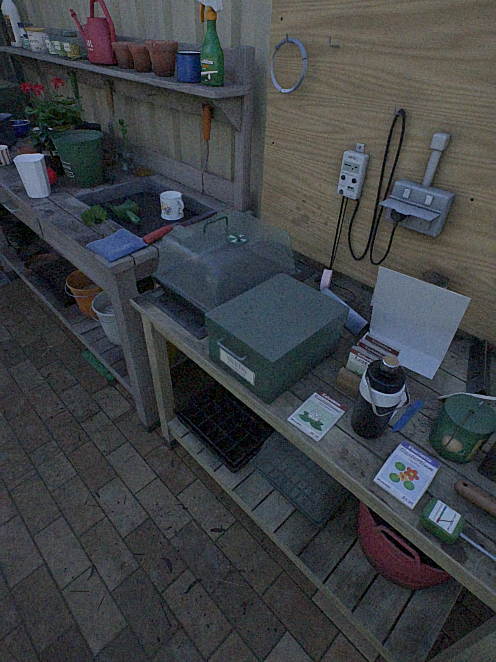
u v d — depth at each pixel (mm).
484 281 979
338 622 1221
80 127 1904
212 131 1573
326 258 1317
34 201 1532
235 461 1421
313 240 1325
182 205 1505
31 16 2228
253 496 1323
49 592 1265
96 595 1262
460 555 657
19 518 1444
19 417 1794
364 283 1248
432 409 898
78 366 2053
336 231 1219
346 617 1125
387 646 1018
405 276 881
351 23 946
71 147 1531
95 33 1480
